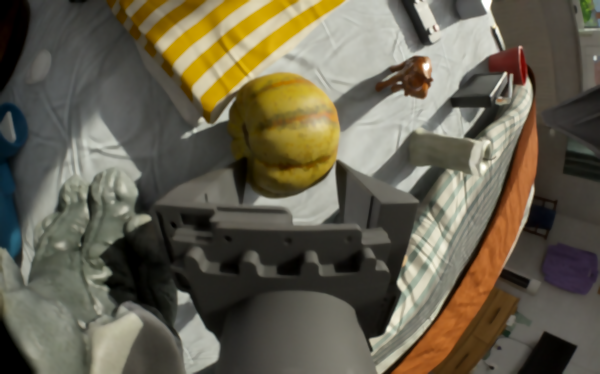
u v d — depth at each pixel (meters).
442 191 0.285
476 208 0.322
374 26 0.237
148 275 0.108
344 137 0.240
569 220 1.342
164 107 0.143
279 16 0.143
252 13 0.132
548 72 0.851
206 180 0.092
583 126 0.103
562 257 1.165
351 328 0.056
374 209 0.093
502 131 0.323
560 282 1.026
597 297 0.615
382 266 0.069
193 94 0.126
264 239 0.061
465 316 0.507
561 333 0.714
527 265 1.456
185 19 0.110
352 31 0.223
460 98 0.321
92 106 0.103
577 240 1.145
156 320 0.075
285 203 0.217
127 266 0.087
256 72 0.145
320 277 0.063
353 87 0.236
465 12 0.317
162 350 0.066
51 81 0.066
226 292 0.058
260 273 0.060
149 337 0.063
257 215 0.071
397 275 0.101
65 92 0.080
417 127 0.303
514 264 1.574
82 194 0.091
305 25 0.154
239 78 0.139
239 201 0.128
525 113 0.355
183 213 0.065
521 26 0.806
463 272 0.391
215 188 0.090
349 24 0.219
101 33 0.091
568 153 0.982
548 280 1.143
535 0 0.609
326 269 0.066
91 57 0.091
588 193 1.029
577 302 0.778
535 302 1.139
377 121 0.261
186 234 0.060
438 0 0.300
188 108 0.142
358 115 0.245
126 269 0.085
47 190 0.076
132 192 0.120
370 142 0.260
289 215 0.073
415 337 0.324
